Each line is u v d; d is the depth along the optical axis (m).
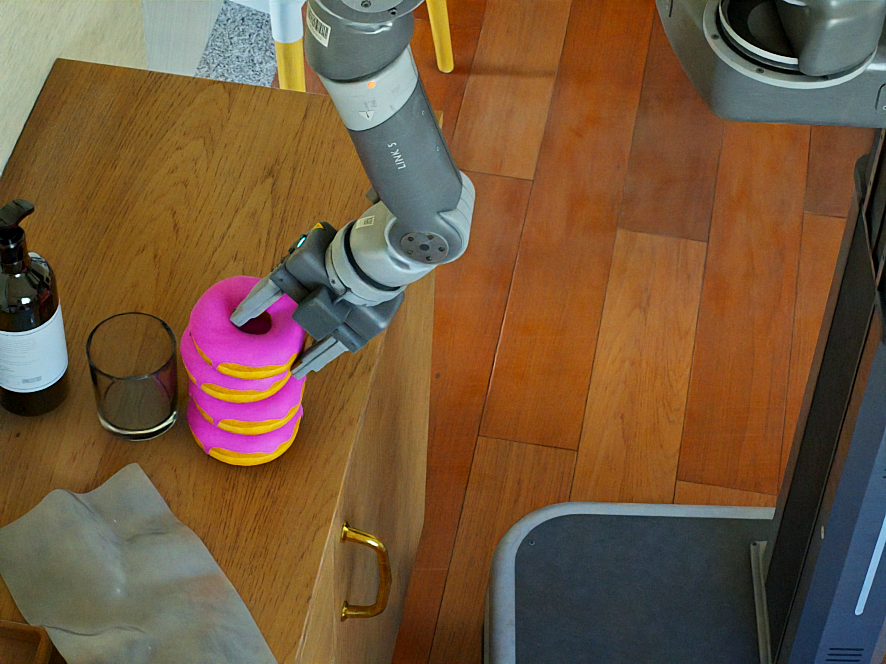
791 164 3.401
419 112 1.566
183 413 1.946
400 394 2.248
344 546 1.975
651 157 3.399
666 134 3.437
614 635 2.484
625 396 3.061
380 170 1.594
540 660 2.457
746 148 3.422
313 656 1.876
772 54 1.523
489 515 2.908
